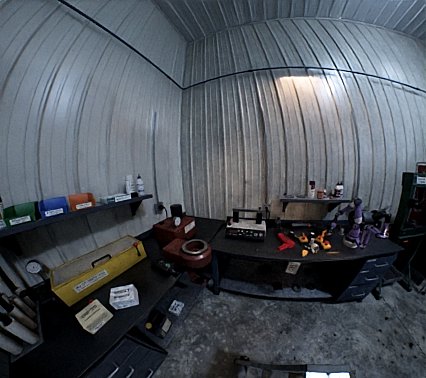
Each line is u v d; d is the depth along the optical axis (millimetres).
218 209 1557
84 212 403
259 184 1303
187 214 1772
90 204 446
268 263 1313
